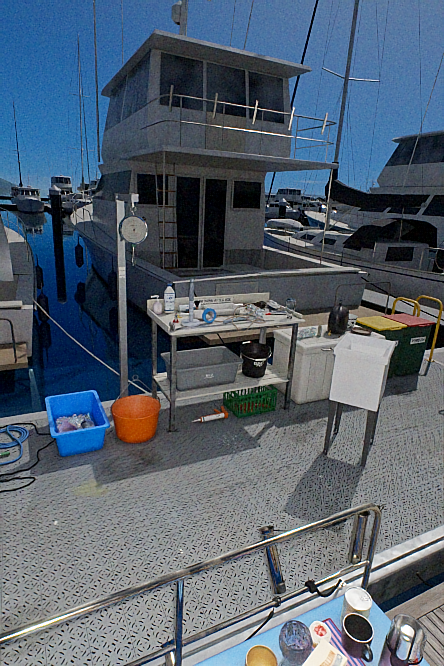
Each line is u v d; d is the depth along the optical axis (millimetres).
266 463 3070
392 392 4360
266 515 2562
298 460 3125
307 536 2417
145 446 3199
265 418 3704
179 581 1212
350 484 2887
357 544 1631
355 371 2923
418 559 2304
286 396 3865
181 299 3696
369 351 3190
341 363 2957
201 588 2061
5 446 3083
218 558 1267
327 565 2230
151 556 2228
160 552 2256
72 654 1737
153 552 2254
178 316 3503
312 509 2632
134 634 1829
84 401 3544
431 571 2401
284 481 2882
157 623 1881
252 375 3791
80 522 2432
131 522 2452
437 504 2736
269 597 2032
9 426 3329
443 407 4087
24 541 2281
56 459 2989
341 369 2968
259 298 4056
